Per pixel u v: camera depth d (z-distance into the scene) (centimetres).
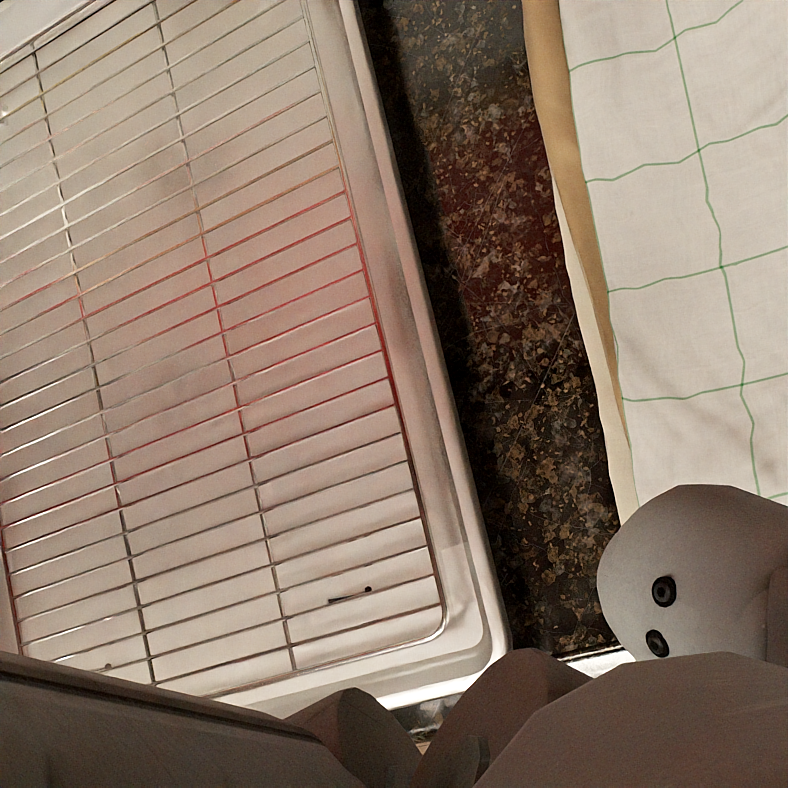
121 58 75.3
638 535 15.8
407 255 61.9
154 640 72.1
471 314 62.7
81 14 77.1
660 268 55.1
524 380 61.1
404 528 64.0
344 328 66.4
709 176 54.2
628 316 54.9
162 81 73.6
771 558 14.5
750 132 53.2
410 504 63.9
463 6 63.7
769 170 52.7
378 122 63.1
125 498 73.7
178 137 72.8
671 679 5.9
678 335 54.3
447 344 63.3
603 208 56.2
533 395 60.8
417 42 65.0
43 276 77.9
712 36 54.1
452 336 63.2
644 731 5.4
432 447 63.4
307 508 67.1
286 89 68.9
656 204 55.4
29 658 6.1
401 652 63.8
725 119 53.9
